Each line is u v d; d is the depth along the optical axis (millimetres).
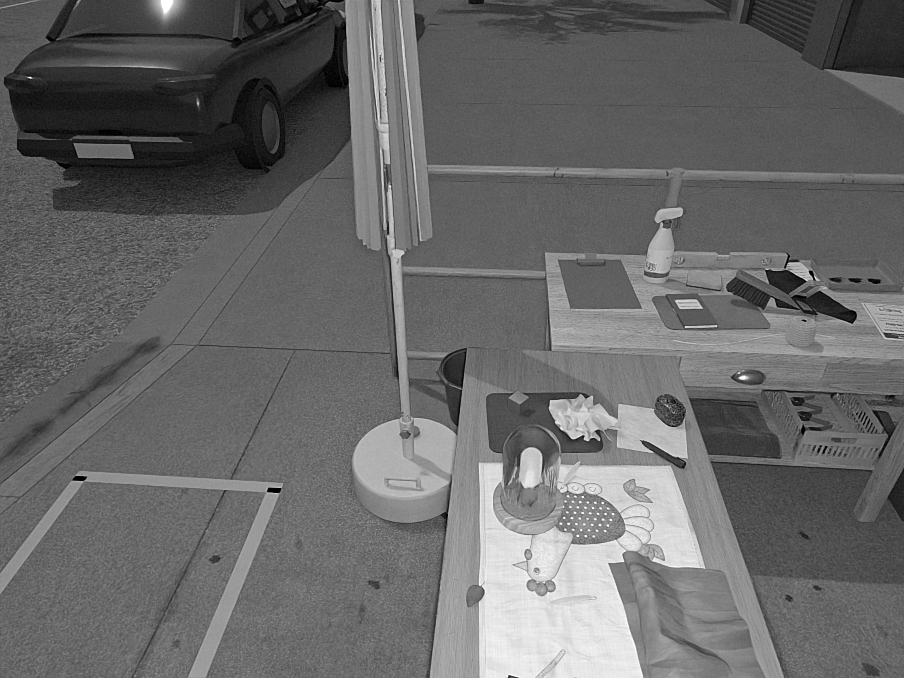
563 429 1532
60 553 2148
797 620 1927
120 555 2139
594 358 1827
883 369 1868
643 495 1405
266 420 2689
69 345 3158
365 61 1504
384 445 2376
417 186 1719
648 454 1510
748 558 2109
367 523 2240
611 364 1803
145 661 1840
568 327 1956
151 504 2319
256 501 2327
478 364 1808
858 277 2188
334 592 2018
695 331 1932
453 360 2666
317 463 2481
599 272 2236
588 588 1217
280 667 1822
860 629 1901
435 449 2356
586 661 1101
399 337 2019
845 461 2149
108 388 2876
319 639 1890
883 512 2261
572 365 1800
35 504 2324
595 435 1514
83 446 2570
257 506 2308
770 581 2037
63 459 2512
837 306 2027
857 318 1984
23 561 2122
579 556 1277
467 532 1329
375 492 2192
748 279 1993
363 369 2976
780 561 2098
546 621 1163
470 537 1318
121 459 2508
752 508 2281
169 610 1972
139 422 2686
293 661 1836
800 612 1948
